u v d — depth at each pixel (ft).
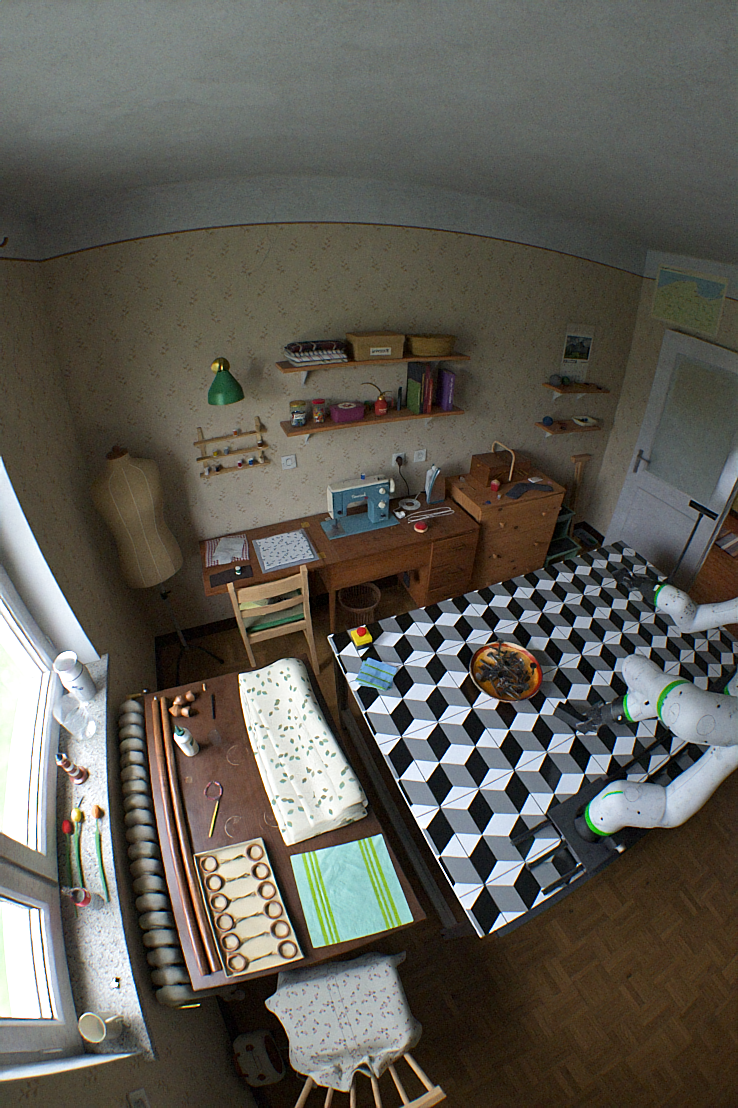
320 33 1.216
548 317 7.750
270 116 2.405
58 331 4.522
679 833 5.155
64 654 4.087
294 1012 2.433
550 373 8.637
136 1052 1.447
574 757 4.292
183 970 2.431
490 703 4.964
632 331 8.838
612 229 6.396
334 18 1.077
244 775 4.103
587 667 5.366
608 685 5.098
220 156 3.329
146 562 6.052
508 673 5.246
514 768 4.238
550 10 0.841
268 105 2.170
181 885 2.964
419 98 2.129
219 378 5.447
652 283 7.800
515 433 9.245
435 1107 2.255
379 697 5.039
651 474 9.299
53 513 4.229
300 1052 2.098
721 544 12.150
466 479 9.016
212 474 6.793
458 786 4.093
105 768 3.622
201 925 2.681
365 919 2.947
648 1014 2.869
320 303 6.025
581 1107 1.935
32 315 3.742
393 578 10.239
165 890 3.117
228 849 3.400
